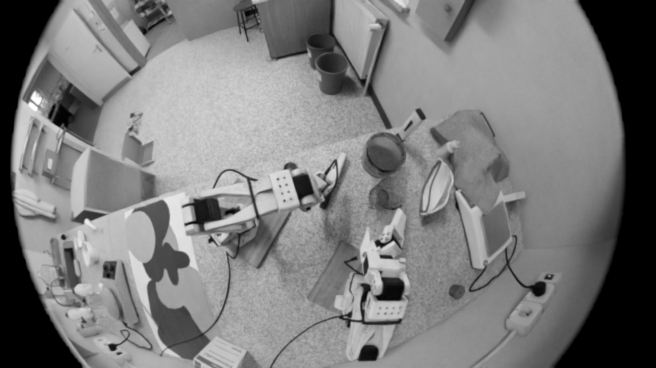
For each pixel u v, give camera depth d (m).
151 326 0.319
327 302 0.382
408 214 0.456
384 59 1.179
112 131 1.628
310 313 0.384
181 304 0.370
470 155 0.493
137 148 1.386
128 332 0.269
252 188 0.234
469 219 0.399
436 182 0.465
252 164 1.446
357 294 0.271
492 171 0.453
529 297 0.166
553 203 0.264
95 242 0.392
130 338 0.265
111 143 1.566
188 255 0.420
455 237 0.431
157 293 0.370
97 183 0.650
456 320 0.325
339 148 0.511
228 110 1.605
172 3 1.305
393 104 1.295
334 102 1.609
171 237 0.433
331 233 0.446
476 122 0.514
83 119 1.844
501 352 0.108
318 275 0.415
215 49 1.919
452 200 0.463
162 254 0.415
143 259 0.402
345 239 0.441
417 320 0.363
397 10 0.792
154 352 0.272
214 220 0.206
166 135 1.551
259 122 1.557
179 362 0.282
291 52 1.737
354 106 1.596
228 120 1.572
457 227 0.439
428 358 0.238
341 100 1.615
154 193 1.310
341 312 0.373
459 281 0.389
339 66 1.520
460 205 0.433
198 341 0.331
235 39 1.959
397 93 1.190
